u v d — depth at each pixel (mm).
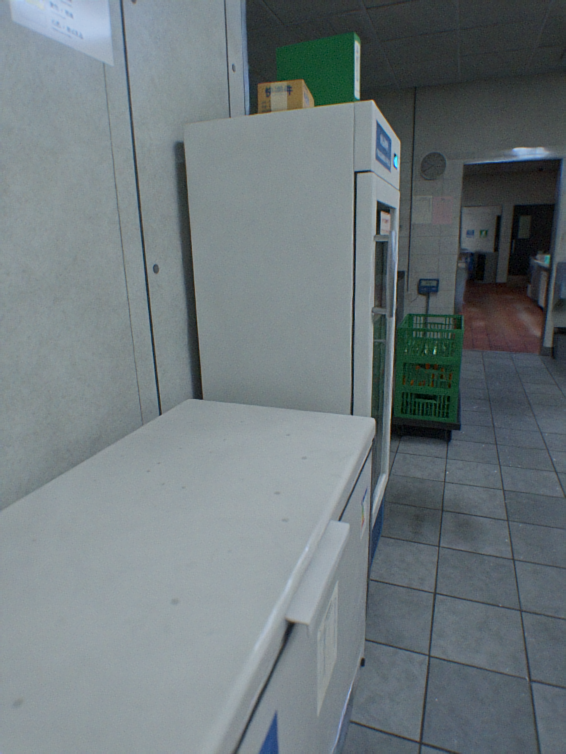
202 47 1506
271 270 1383
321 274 1334
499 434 3207
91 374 1161
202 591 640
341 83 1549
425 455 2935
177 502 865
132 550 731
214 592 638
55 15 961
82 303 1114
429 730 1276
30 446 1002
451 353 3095
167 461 1029
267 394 1502
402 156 5196
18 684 502
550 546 2030
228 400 1561
